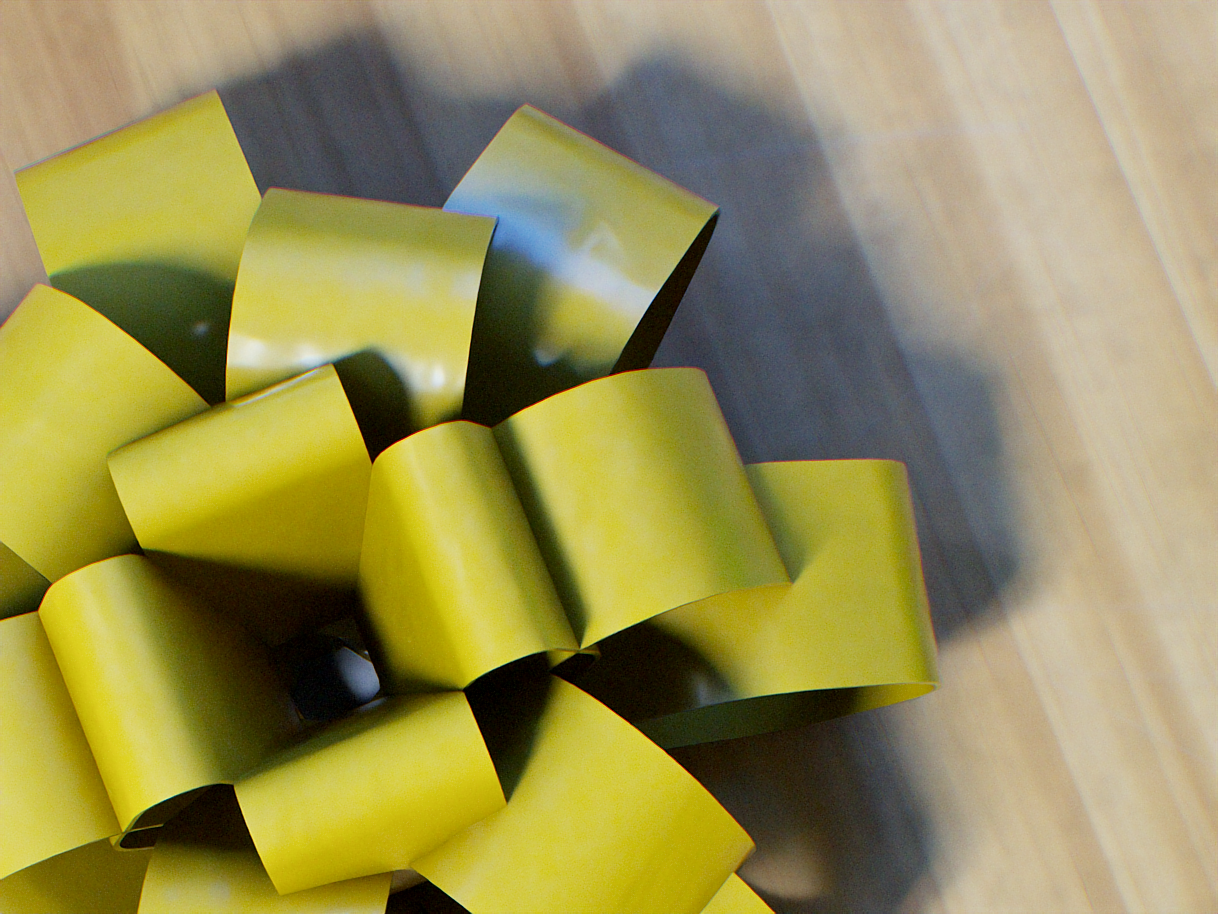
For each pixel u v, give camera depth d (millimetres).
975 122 190
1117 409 188
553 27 193
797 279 190
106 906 172
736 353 190
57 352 164
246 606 172
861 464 172
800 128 191
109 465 160
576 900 160
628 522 161
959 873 186
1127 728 186
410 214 168
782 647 168
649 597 160
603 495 161
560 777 160
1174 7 190
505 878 159
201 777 158
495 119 192
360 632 178
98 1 195
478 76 193
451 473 157
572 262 171
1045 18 190
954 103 190
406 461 158
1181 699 186
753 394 190
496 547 157
